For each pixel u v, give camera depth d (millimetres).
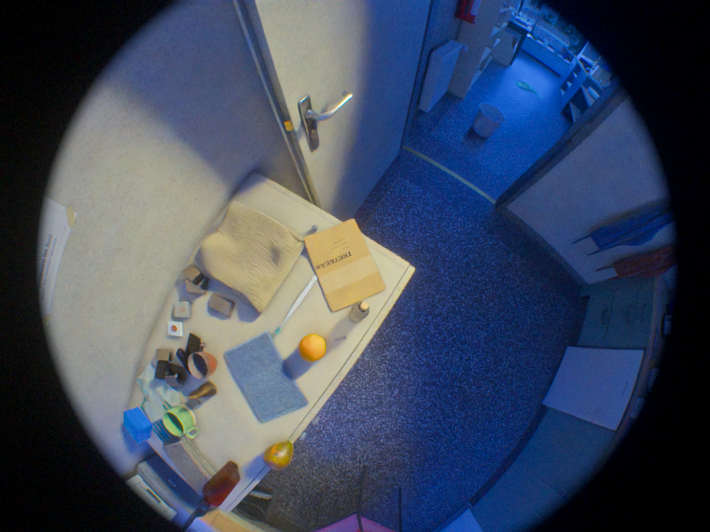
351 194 1217
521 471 810
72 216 167
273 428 469
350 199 1253
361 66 523
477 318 1376
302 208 607
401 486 1078
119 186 259
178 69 222
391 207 1561
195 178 455
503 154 1703
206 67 273
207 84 309
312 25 277
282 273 540
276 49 270
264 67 305
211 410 473
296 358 517
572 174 810
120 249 324
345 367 514
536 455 815
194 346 505
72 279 199
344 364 517
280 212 606
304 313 543
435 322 1377
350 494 1064
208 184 509
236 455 438
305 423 477
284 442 443
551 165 879
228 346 521
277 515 967
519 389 1234
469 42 1202
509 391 1237
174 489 515
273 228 568
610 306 939
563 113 1993
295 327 535
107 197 241
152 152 298
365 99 689
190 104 309
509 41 1710
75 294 212
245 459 436
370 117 825
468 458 1116
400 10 413
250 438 457
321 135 613
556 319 1345
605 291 1052
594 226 908
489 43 1511
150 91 204
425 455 1148
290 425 472
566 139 702
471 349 1328
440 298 1413
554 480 511
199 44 214
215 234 542
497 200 1558
